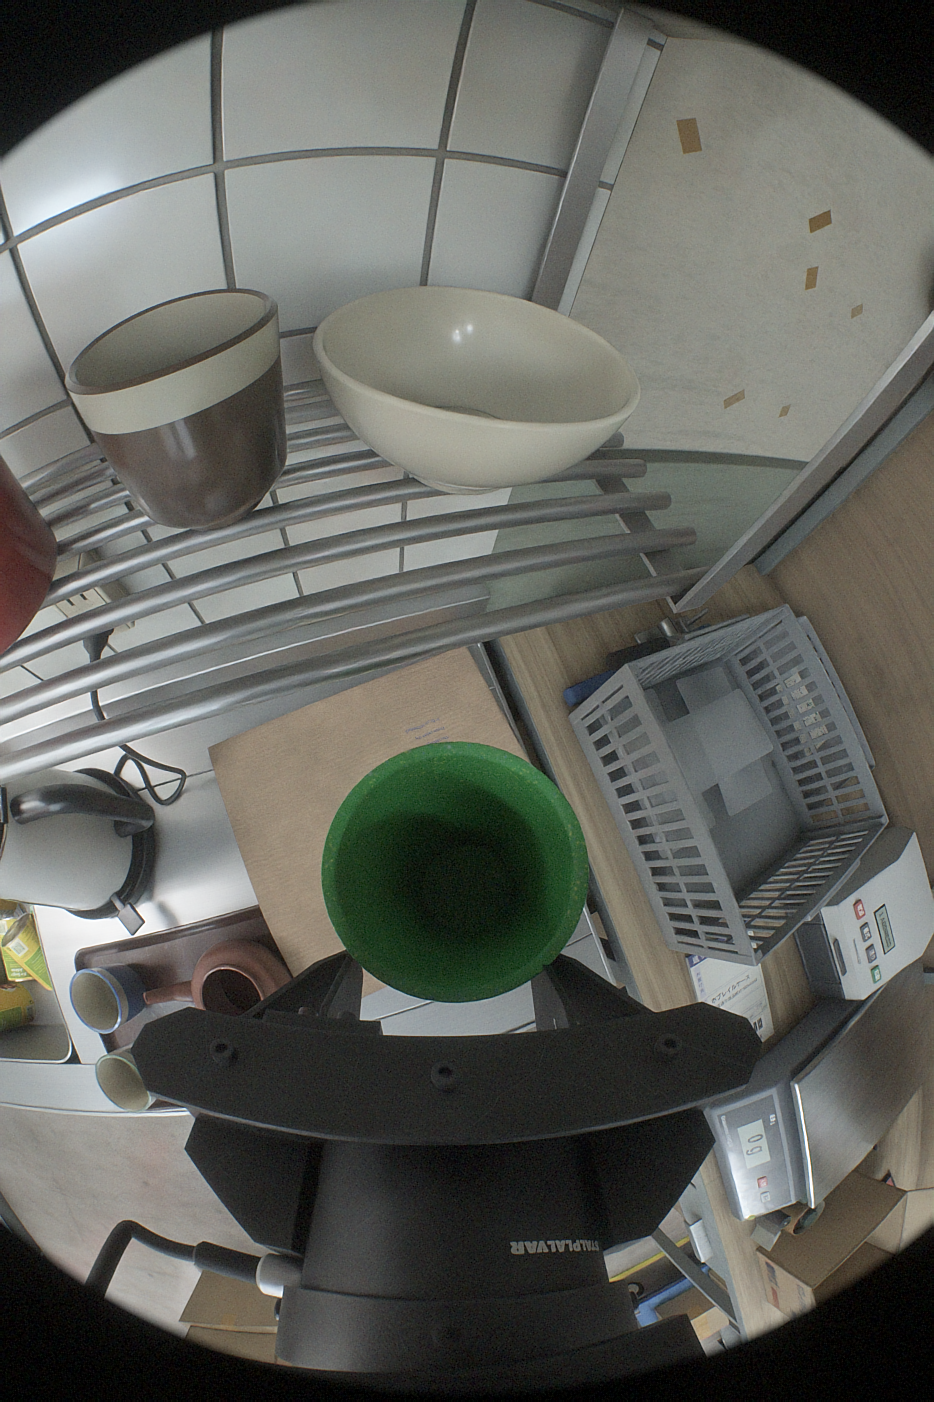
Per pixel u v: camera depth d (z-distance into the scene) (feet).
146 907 1.251
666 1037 0.184
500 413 0.597
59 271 0.265
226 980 1.196
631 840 1.579
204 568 1.023
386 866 0.566
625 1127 0.195
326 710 1.642
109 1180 1.745
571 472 0.626
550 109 0.275
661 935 1.513
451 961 0.474
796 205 0.414
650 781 1.740
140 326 0.307
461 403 0.596
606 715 1.518
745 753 1.867
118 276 0.334
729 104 0.215
